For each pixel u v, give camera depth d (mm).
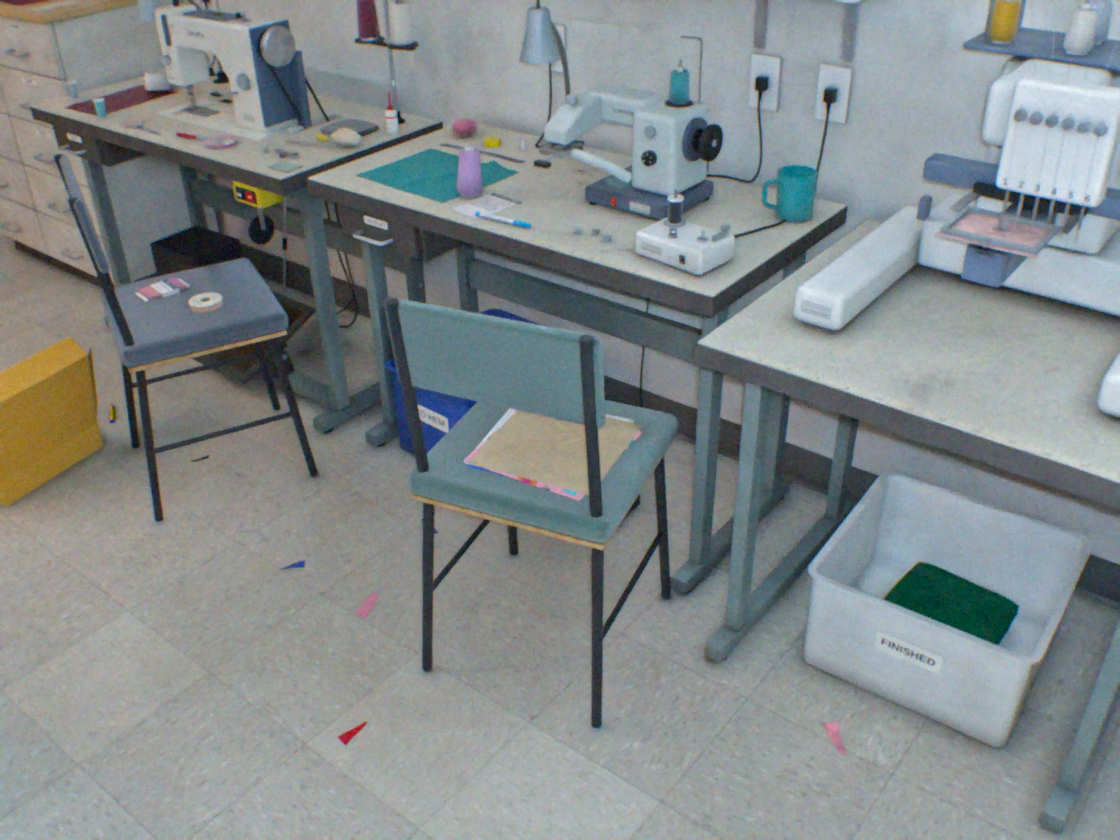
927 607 2133
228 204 3425
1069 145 1435
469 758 1940
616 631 2216
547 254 2052
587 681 2097
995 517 2152
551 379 1631
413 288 2991
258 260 3792
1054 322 1775
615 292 2769
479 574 2383
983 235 1548
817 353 1702
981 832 1769
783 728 1980
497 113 2755
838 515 2437
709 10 2239
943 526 2239
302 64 2703
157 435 2916
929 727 1969
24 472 2667
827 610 2018
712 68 2297
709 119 2359
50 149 3429
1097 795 1821
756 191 2284
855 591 1948
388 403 2808
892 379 1626
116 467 2786
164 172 3572
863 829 1784
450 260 3130
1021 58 1657
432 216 2217
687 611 2261
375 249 2582
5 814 1847
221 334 2406
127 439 2902
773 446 2461
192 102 2977
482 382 1699
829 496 2420
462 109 2828
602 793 1866
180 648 2201
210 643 2213
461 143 2625
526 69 2628
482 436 1984
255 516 2588
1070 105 1411
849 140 2168
